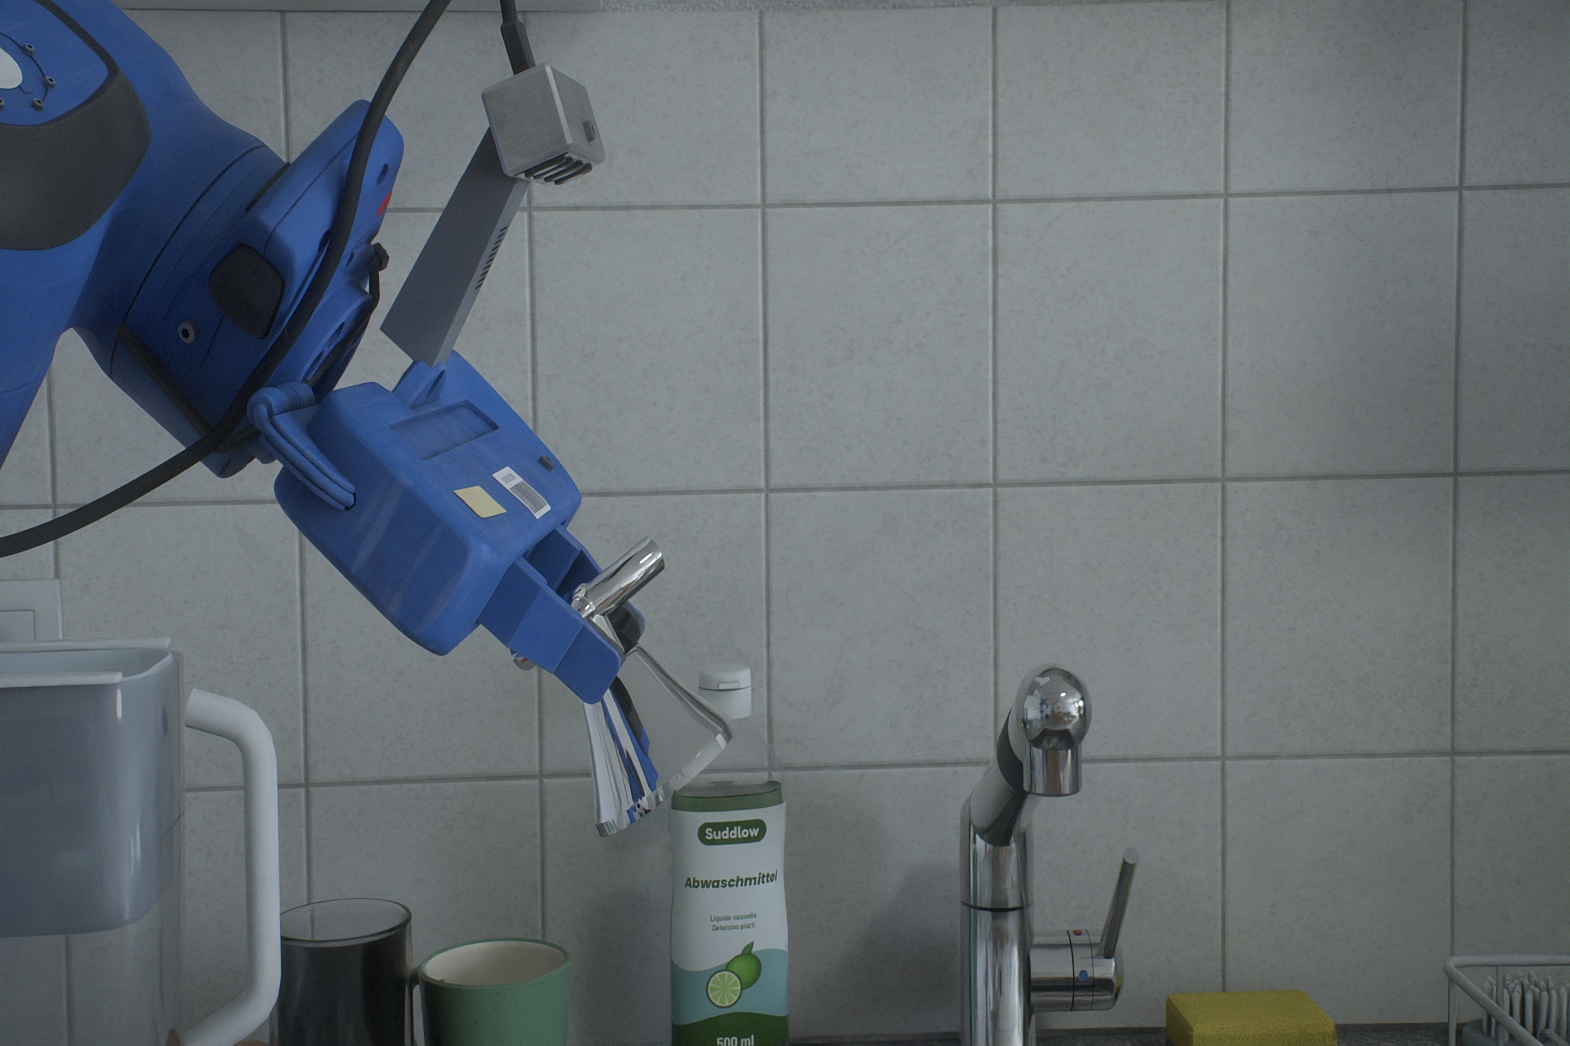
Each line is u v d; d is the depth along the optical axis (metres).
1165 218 1.369
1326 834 1.404
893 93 1.355
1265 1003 1.350
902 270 1.363
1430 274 1.380
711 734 0.765
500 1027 1.217
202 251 0.724
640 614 0.808
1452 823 1.407
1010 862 1.304
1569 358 1.389
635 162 1.350
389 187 0.734
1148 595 1.387
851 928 1.393
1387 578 1.393
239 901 1.372
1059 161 1.363
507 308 1.353
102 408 1.345
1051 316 1.370
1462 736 1.403
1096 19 1.358
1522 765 1.407
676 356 1.360
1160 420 1.379
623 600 0.777
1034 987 1.313
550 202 1.349
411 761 1.371
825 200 1.358
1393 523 1.391
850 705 1.382
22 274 0.656
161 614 1.356
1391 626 1.396
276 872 1.174
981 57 1.356
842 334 1.364
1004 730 1.160
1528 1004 1.339
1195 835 1.400
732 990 1.298
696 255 1.356
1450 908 1.411
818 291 1.362
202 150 0.738
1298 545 1.389
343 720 1.367
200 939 1.372
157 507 1.351
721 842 1.291
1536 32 1.372
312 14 1.334
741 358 1.362
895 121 1.356
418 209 1.346
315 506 0.675
